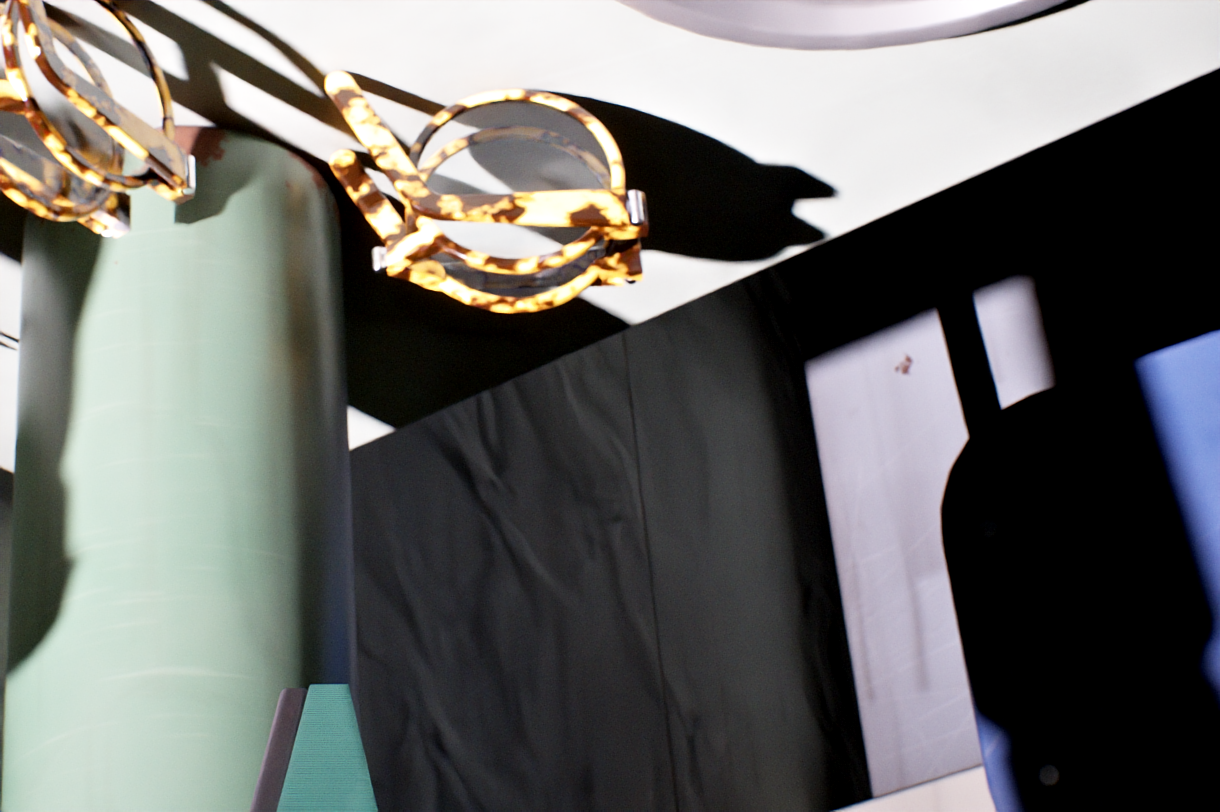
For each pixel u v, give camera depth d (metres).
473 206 0.562
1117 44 0.591
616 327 0.688
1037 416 0.969
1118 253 1.156
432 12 0.565
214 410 0.550
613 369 1.119
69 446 0.551
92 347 0.562
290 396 0.563
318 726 0.161
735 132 0.612
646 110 0.602
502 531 0.986
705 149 0.618
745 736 1.087
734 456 1.187
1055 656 0.936
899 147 0.622
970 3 0.561
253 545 0.535
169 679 0.513
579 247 0.564
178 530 0.532
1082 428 0.958
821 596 1.206
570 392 1.077
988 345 1.181
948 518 0.976
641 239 0.651
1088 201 1.178
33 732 0.520
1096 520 0.944
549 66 0.585
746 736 1.087
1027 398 0.975
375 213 0.595
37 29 0.508
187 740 0.506
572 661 0.991
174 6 0.558
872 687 1.143
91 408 0.553
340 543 0.559
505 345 0.692
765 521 1.187
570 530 1.031
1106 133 1.188
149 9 0.558
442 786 0.885
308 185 0.603
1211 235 1.128
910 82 0.599
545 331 0.687
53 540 0.541
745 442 1.203
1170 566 0.923
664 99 0.599
